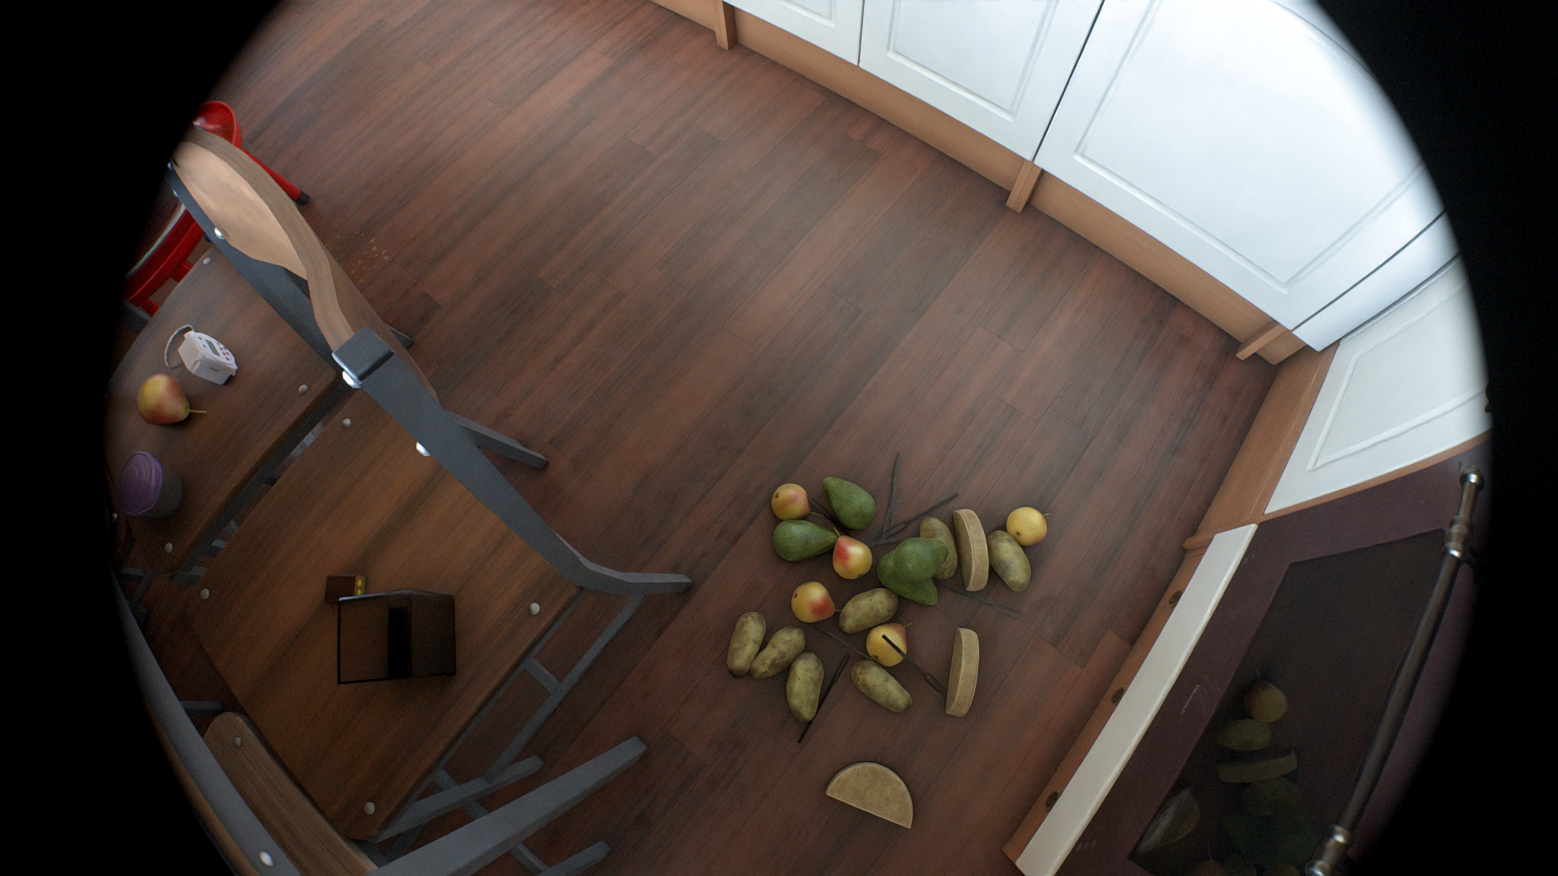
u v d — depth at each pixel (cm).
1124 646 97.5
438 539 60.9
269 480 105.3
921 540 91.0
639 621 100.0
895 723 94.9
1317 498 72.1
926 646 98.2
